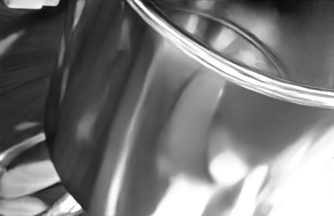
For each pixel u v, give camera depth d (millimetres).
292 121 150
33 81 299
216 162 168
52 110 204
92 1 151
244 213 200
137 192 191
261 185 181
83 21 160
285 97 133
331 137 163
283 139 157
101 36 153
